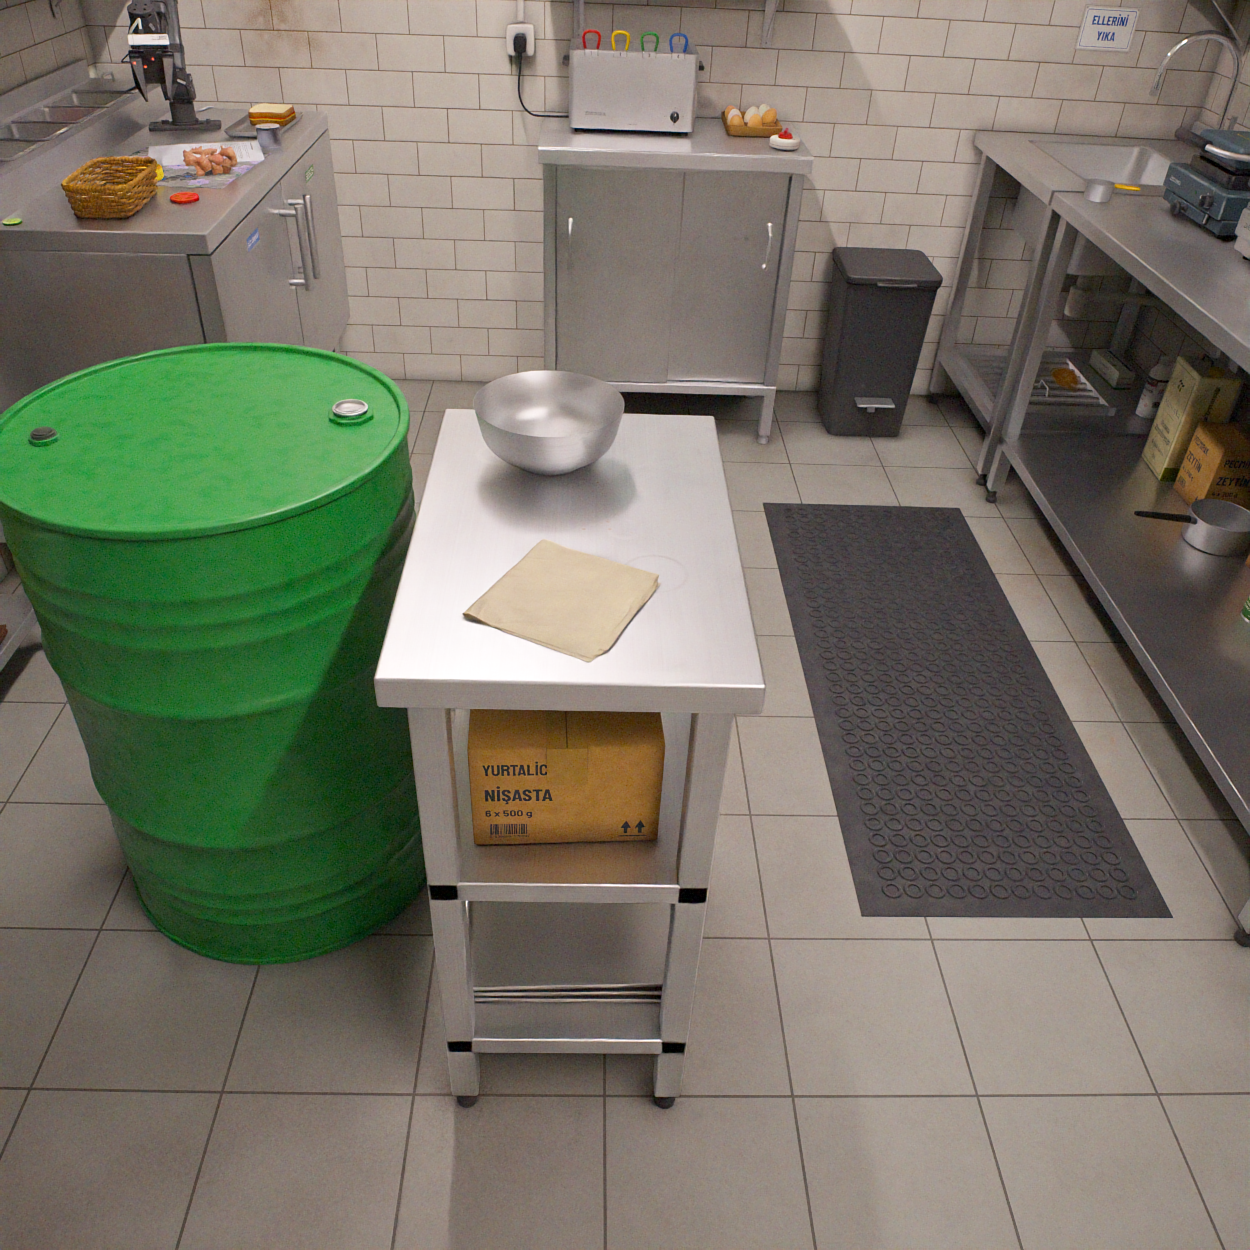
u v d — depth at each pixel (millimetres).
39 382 2346
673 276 3104
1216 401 2732
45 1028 1698
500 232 3424
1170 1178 1572
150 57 2469
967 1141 1610
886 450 3439
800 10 3047
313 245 2799
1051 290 2786
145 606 1350
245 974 1795
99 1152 1543
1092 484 2854
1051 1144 1610
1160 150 3146
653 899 1313
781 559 2889
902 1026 1765
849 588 2786
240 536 1319
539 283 3529
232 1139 1568
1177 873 2053
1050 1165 1583
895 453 3425
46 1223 1460
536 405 1477
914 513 3111
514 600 1163
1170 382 2847
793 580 2806
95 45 3066
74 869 1957
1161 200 2673
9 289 2216
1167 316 3411
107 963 1800
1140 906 1980
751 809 2149
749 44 3100
